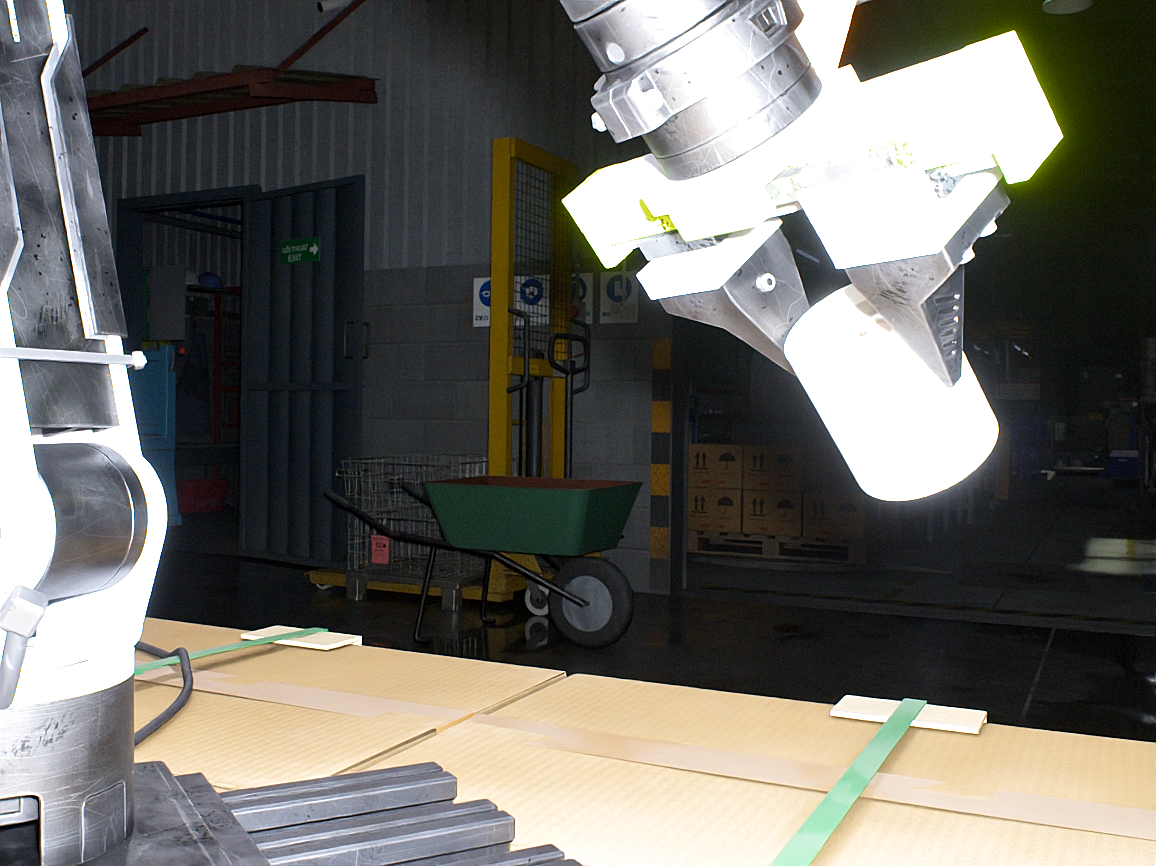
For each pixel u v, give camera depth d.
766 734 0.753
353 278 5.910
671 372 5.383
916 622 4.731
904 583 5.828
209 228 9.636
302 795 0.532
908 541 7.792
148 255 9.300
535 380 5.117
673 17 0.319
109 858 0.400
